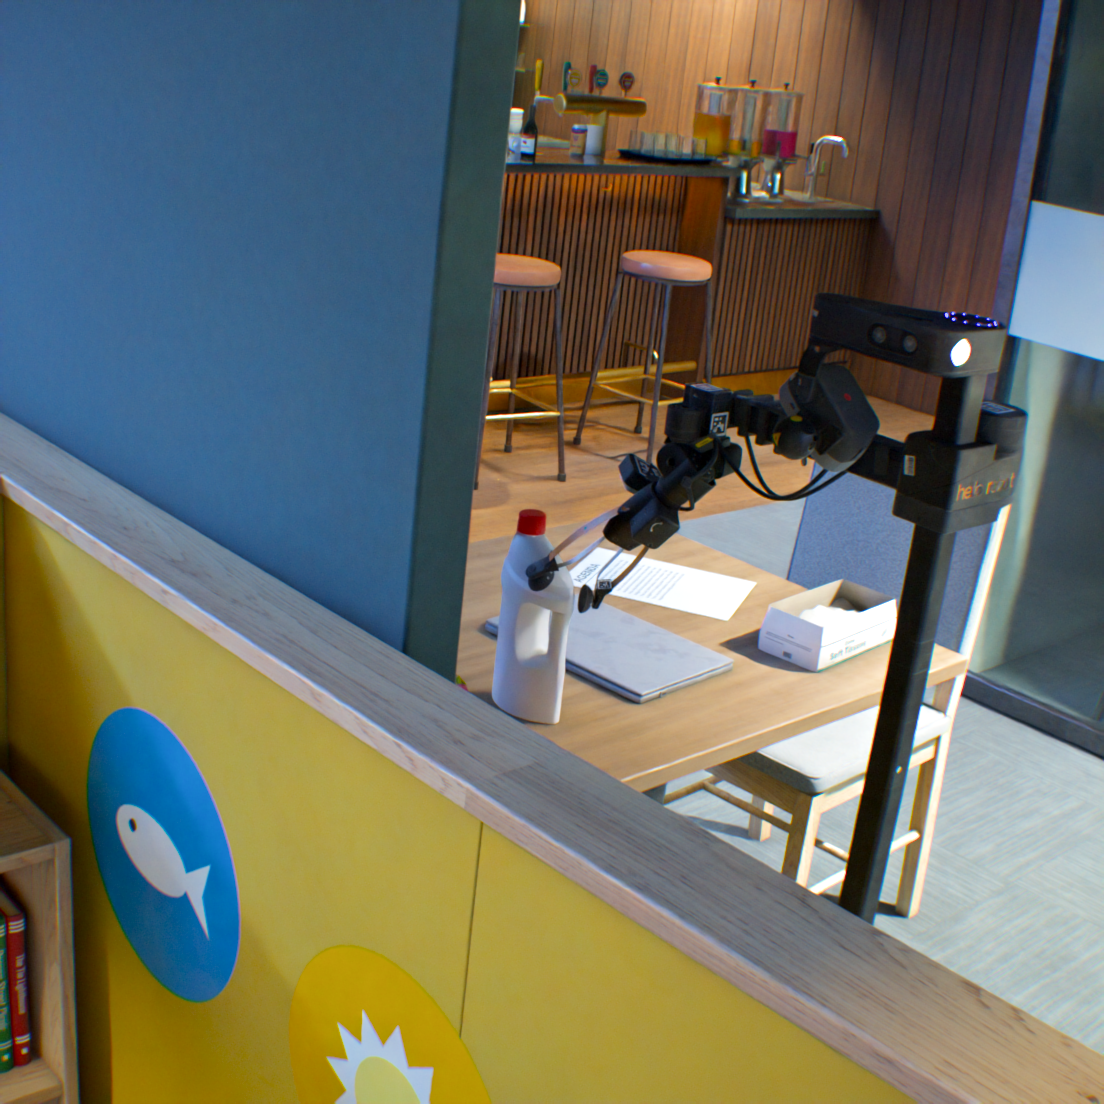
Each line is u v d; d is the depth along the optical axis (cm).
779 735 225.6
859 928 107.9
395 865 133.7
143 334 179.0
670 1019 110.9
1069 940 314.1
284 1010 152.4
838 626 245.6
